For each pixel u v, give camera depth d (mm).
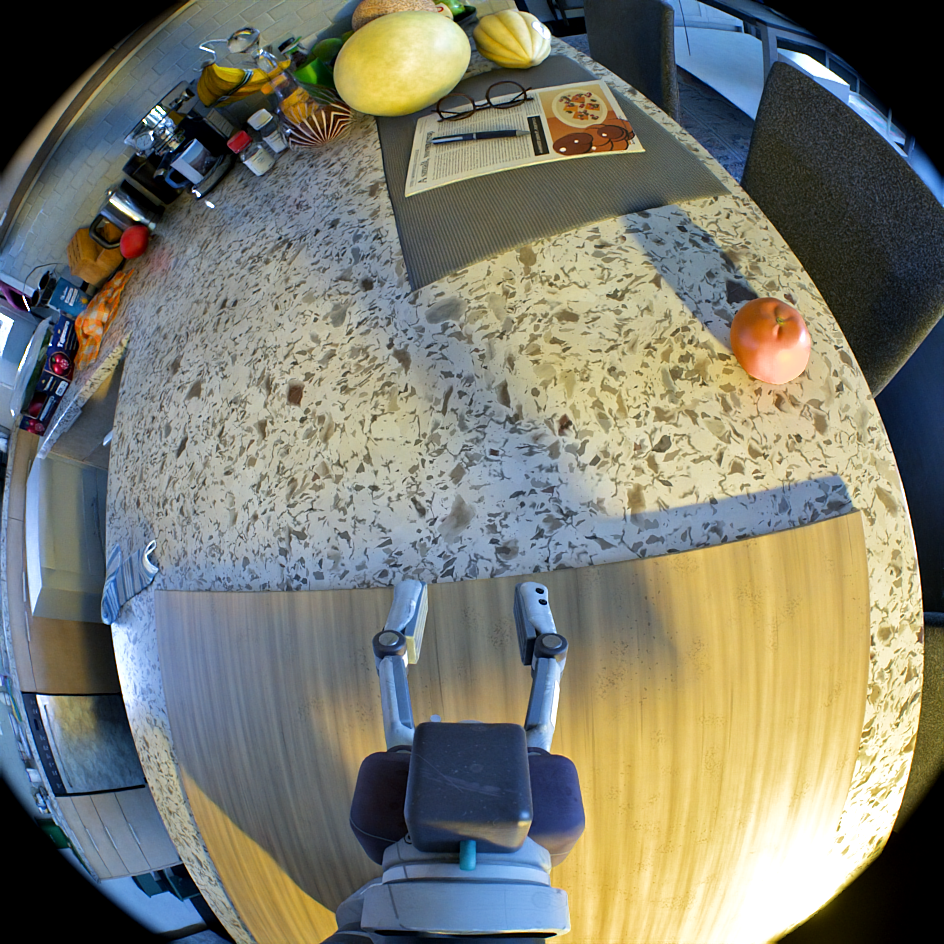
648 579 256
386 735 111
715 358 280
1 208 299
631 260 319
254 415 424
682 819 201
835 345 243
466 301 362
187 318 544
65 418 787
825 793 159
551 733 112
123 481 520
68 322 800
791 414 251
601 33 561
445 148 425
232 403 443
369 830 70
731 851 175
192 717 362
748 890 149
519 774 67
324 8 471
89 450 1021
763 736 199
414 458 344
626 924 177
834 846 134
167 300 600
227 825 318
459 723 80
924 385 810
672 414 284
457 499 324
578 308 325
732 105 1272
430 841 60
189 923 1096
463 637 287
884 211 223
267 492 393
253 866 295
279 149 595
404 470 345
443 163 417
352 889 258
